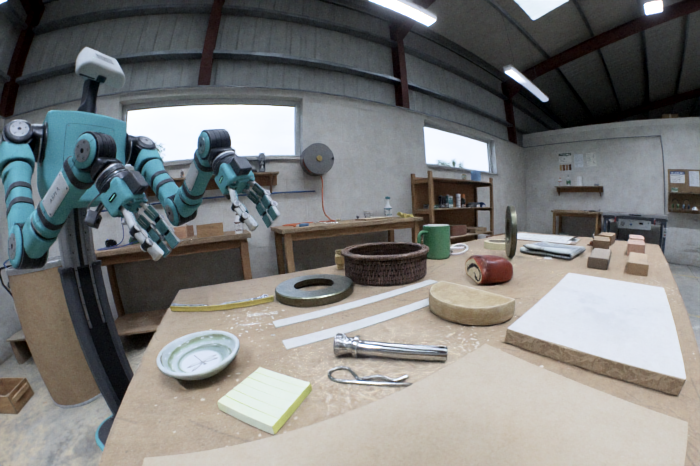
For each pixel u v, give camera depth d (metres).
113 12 1.071
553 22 2.773
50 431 0.389
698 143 1.850
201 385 0.185
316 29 2.547
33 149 0.243
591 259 0.476
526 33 3.132
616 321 0.207
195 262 2.059
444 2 2.702
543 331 0.228
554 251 0.603
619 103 5.222
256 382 0.189
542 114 6.353
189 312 0.357
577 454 0.082
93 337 0.497
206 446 0.118
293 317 0.353
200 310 0.361
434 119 3.510
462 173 3.939
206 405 0.160
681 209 2.294
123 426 0.107
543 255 0.656
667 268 0.371
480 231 3.734
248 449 0.110
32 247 0.198
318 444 0.121
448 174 3.755
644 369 0.122
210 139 0.433
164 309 1.835
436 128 3.709
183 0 1.569
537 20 2.825
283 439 0.123
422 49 3.522
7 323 0.679
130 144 0.549
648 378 0.117
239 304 0.387
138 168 0.585
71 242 0.449
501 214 4.723
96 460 0.431
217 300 0.422
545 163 4.786
